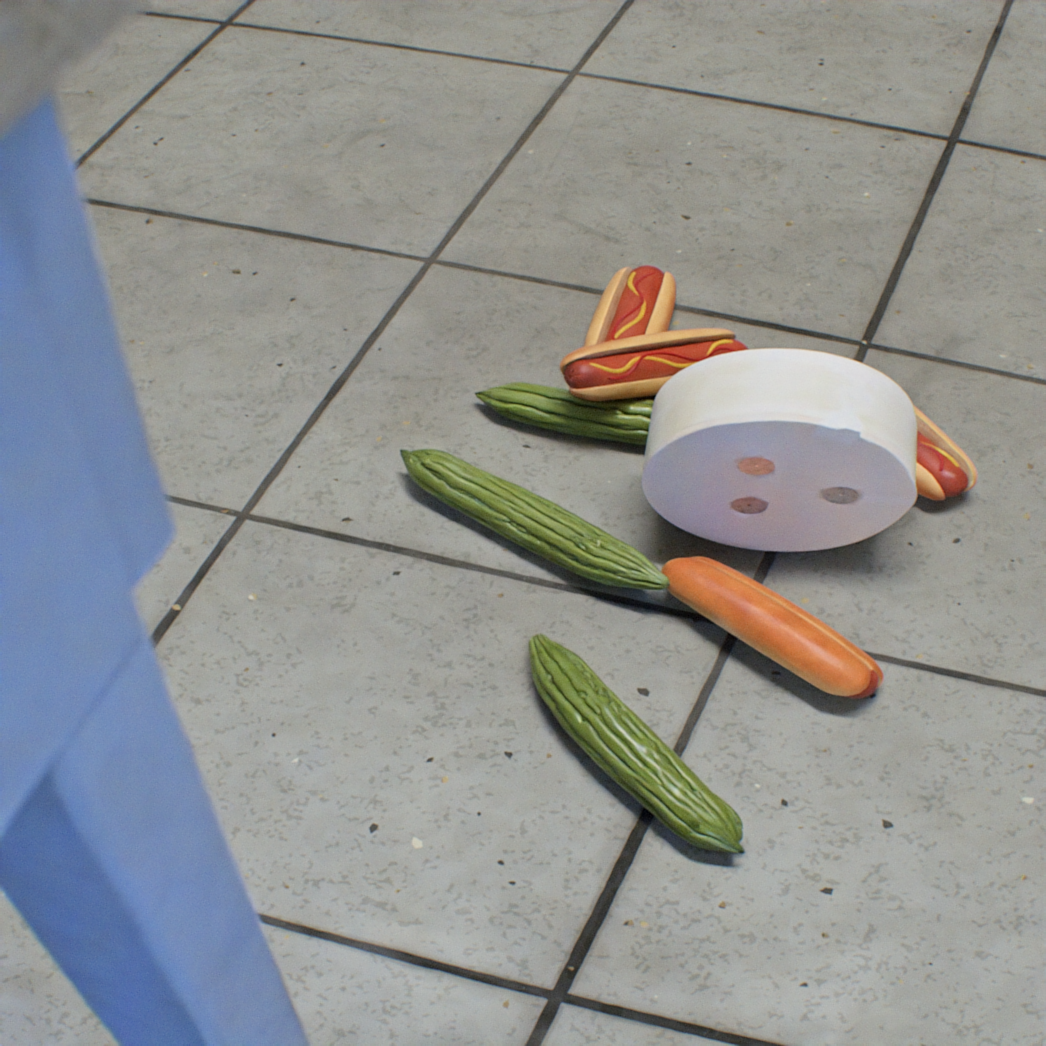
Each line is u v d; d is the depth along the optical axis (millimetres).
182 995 401
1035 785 1035
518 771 1048
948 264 1347
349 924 981
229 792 1040
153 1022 432
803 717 1071
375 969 962
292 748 1060
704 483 1099
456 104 1489
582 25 1572
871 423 1051
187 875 371
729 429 1050
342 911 986
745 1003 945
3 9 179
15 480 247
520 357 1279
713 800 999
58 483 259
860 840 1013
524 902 990
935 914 979
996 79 1518
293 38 1564
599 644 1110
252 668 1100
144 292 1332
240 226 1382
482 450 1219
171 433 1233
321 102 1494
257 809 1032
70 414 255
